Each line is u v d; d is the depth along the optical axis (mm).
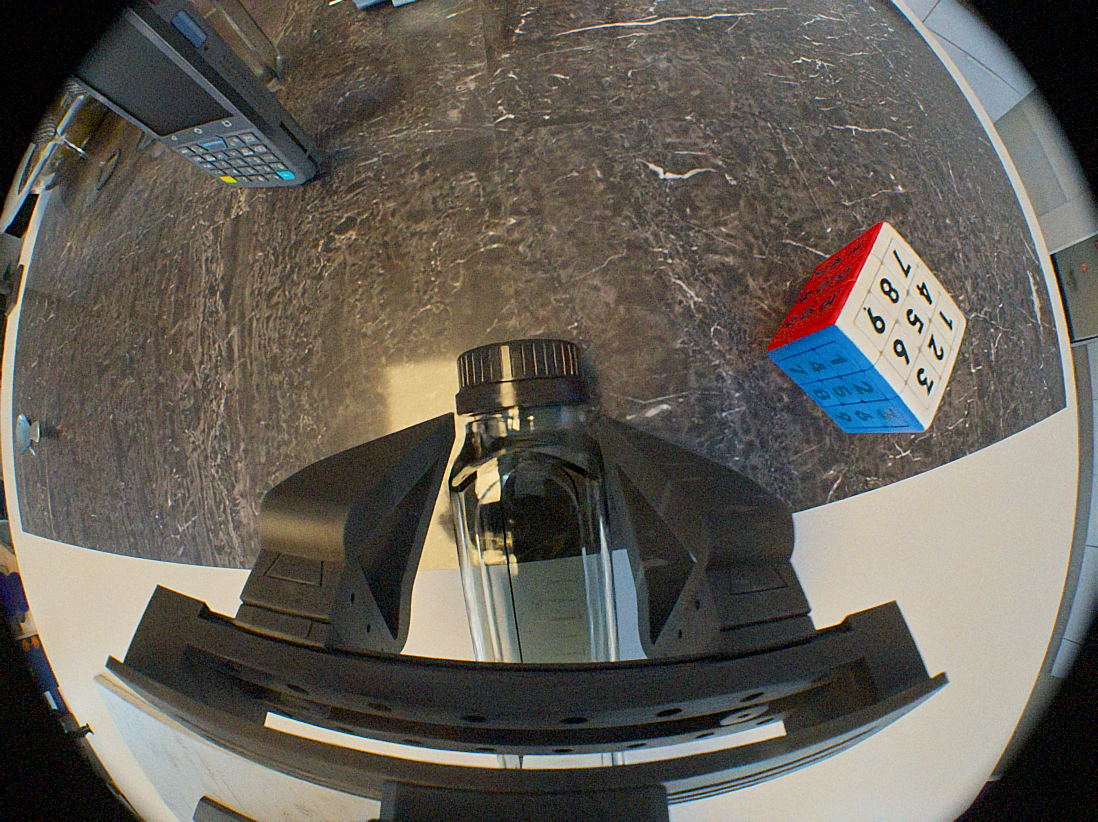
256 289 181
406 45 187
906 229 169
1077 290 803
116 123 210
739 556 72
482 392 129
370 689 51
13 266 951
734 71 178
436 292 176
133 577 180
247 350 180
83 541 182
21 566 193
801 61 177
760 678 55
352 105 186
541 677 56
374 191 181
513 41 184
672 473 94
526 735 67
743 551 72
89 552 183
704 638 68
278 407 177
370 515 80
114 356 186
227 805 154
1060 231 506
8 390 206
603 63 180
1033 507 155
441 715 53
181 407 180
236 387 179
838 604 163
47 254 206
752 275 171
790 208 172
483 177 179
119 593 180
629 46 181
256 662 50
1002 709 141
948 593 158
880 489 165
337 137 185
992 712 142
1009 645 148
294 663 52
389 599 97
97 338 189
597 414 171
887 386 112
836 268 136
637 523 115
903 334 110
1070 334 938
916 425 111
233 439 177
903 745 151
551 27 184
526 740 66
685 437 169
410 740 68
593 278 174
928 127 171
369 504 79
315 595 62
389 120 183
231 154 142
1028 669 141
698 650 70
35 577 189
